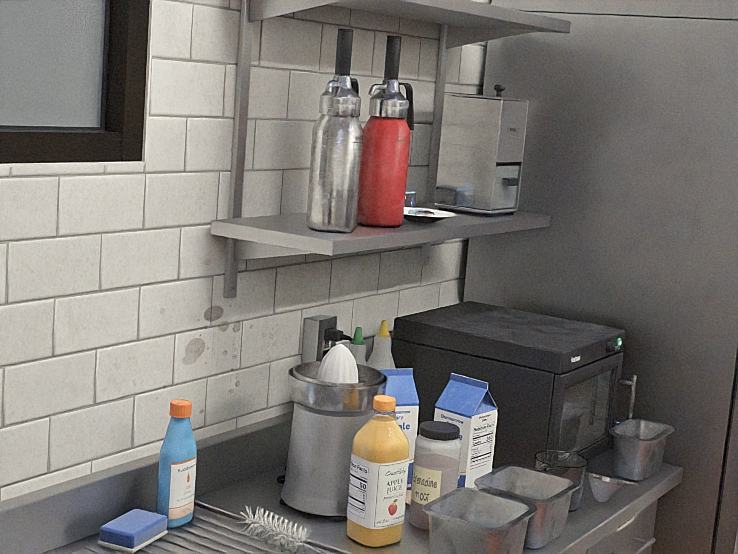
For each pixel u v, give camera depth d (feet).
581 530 7.603
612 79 9.442
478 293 10.271
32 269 6.371
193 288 7.496
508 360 8.420
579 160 9.656
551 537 7.343
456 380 8.012
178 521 7.066
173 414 6.997
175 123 7.125
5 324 6.275
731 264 9.064
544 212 9.865
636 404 9.582
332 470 7.389
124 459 7.206
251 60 7.632
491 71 10.010
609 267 9.600
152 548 6.774
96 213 6.699
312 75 8.201
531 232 9.946
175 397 7.512
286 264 8.289
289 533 6.797
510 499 7.094
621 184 9.481
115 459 7.140
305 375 7.757
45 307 6.489
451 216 8.222
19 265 6.293
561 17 9.627
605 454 9.275
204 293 7.593
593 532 7.636
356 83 7.454
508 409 8.456
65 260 6.558
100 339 6.879
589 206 9.645
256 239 7.271
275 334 8.299
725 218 9.057
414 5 7.470
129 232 6.949
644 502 8.420
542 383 8.293
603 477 8.041
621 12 9.352
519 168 9.252
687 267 9.252
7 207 6.167
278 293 8.256
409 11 8.130
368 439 6.991
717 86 8.998
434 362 8.753
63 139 6.438
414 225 8.037
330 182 7.242
